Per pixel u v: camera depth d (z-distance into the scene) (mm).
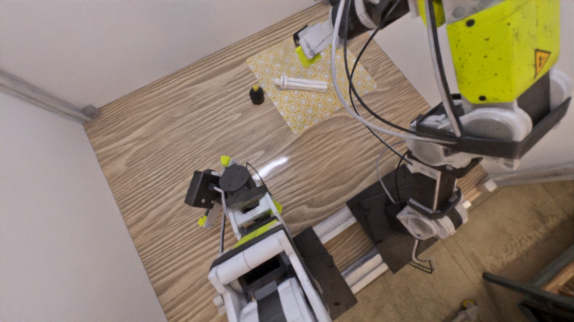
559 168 424
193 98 621
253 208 370
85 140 566
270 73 646
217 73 644
